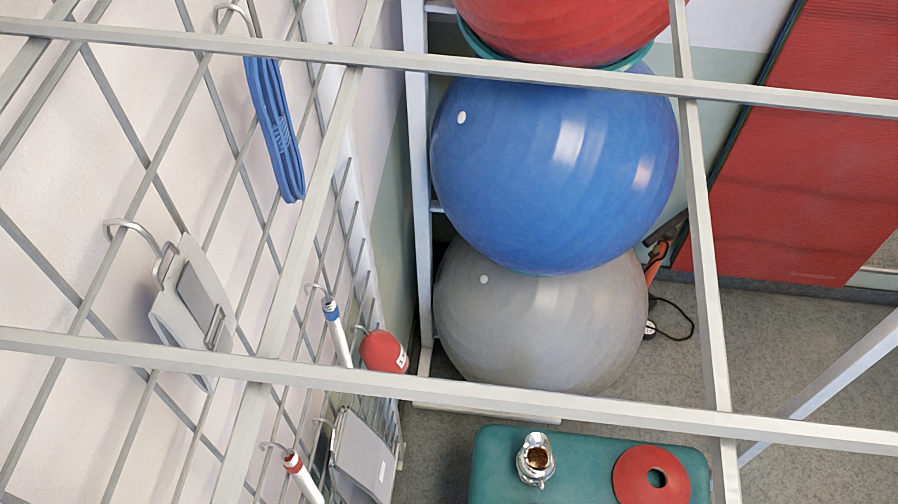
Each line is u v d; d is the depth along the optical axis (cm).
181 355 14.0
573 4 93.0
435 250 257.2
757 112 172.7
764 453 220.1
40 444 38.7
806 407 146.3
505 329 175.8
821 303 252.5
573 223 129.0
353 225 108.5
